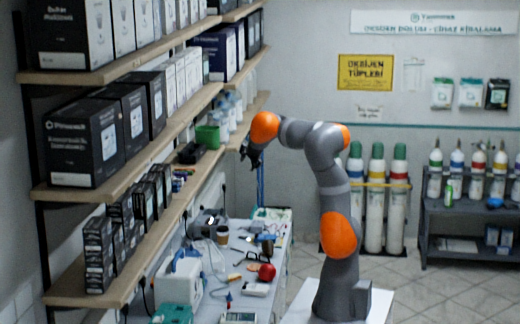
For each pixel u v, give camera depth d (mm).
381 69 4999
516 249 5070
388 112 5097
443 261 5169
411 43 4919
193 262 2756
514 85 4915
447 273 4980
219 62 3546
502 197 5037
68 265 2204
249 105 4635
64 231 2162
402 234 5225
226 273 3083
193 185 2899
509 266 5093
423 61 4946
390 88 5033
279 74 5118
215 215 3482
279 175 5368
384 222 5340
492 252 5018
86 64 1784
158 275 2667
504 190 5037
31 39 1779
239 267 3141
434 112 5051
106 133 1939
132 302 2835
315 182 5346
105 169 1945
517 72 4885
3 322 1798
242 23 4018
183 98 2930
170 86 2703
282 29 5012
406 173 5071
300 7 4945
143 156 2187
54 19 1757
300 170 5332
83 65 1786
